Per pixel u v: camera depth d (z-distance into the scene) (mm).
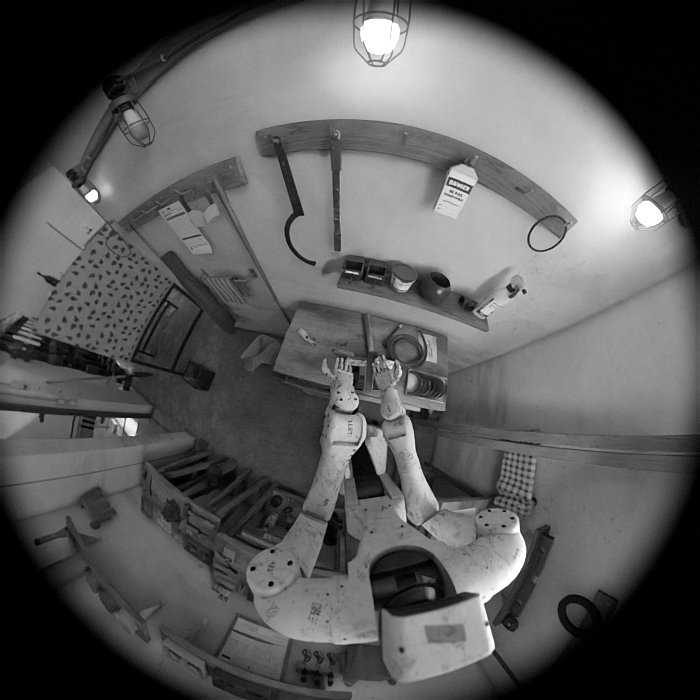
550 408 422
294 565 139
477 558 100
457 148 130
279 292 883
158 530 378
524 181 116
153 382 1458
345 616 65
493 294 404
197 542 422
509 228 238
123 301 626
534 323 480
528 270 307
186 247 537
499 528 132
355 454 769
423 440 1387
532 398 542
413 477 386
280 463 1294
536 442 371
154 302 926
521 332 574
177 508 482
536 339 557
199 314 1560
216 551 382
